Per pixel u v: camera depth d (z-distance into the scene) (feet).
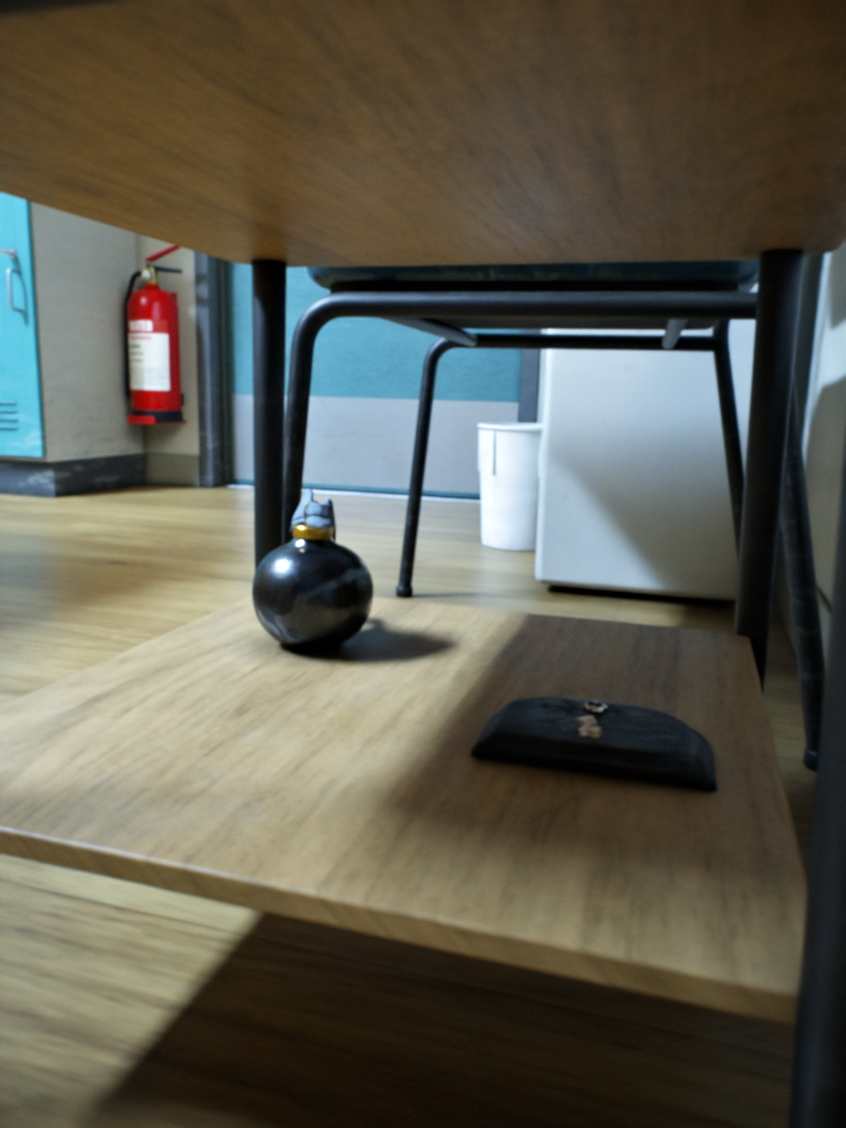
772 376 1.898
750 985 0.825
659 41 0.792
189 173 1.329
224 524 6.484
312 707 1.508
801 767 2.433
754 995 0.824
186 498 7.935
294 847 1.045
